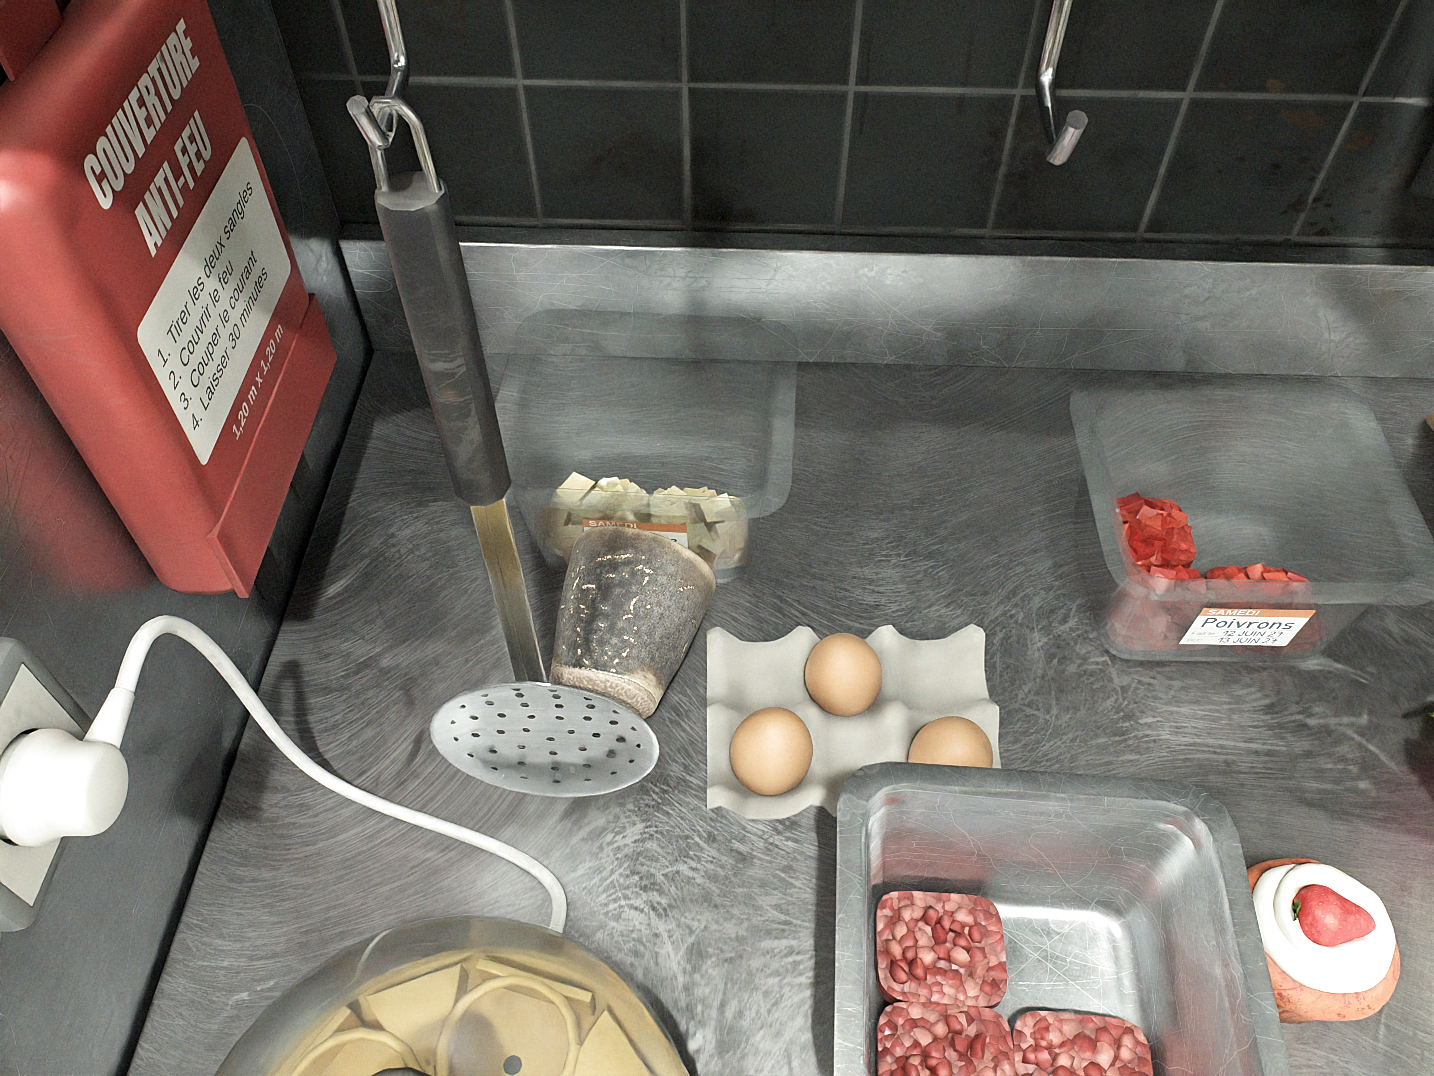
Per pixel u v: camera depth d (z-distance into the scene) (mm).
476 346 353
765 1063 533
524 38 671
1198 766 629
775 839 602
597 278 780
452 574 712
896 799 519
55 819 389
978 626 687
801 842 601
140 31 445
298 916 577
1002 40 660
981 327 800
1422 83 670
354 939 569
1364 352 804
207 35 492
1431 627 687
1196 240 762
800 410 803
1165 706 653
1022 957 563
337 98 707
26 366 434
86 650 493
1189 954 503
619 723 546
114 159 424
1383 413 800
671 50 673
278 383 579
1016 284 770
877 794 511
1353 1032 541
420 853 598
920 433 789
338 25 670
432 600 700
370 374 826
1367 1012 504
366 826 607
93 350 426
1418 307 771
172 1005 550
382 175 307
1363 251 755
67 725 427
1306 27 647
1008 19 651
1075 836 531
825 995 552
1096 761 631
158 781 557
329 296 759
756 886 586
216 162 505
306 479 673
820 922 575
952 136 710
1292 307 775
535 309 804
